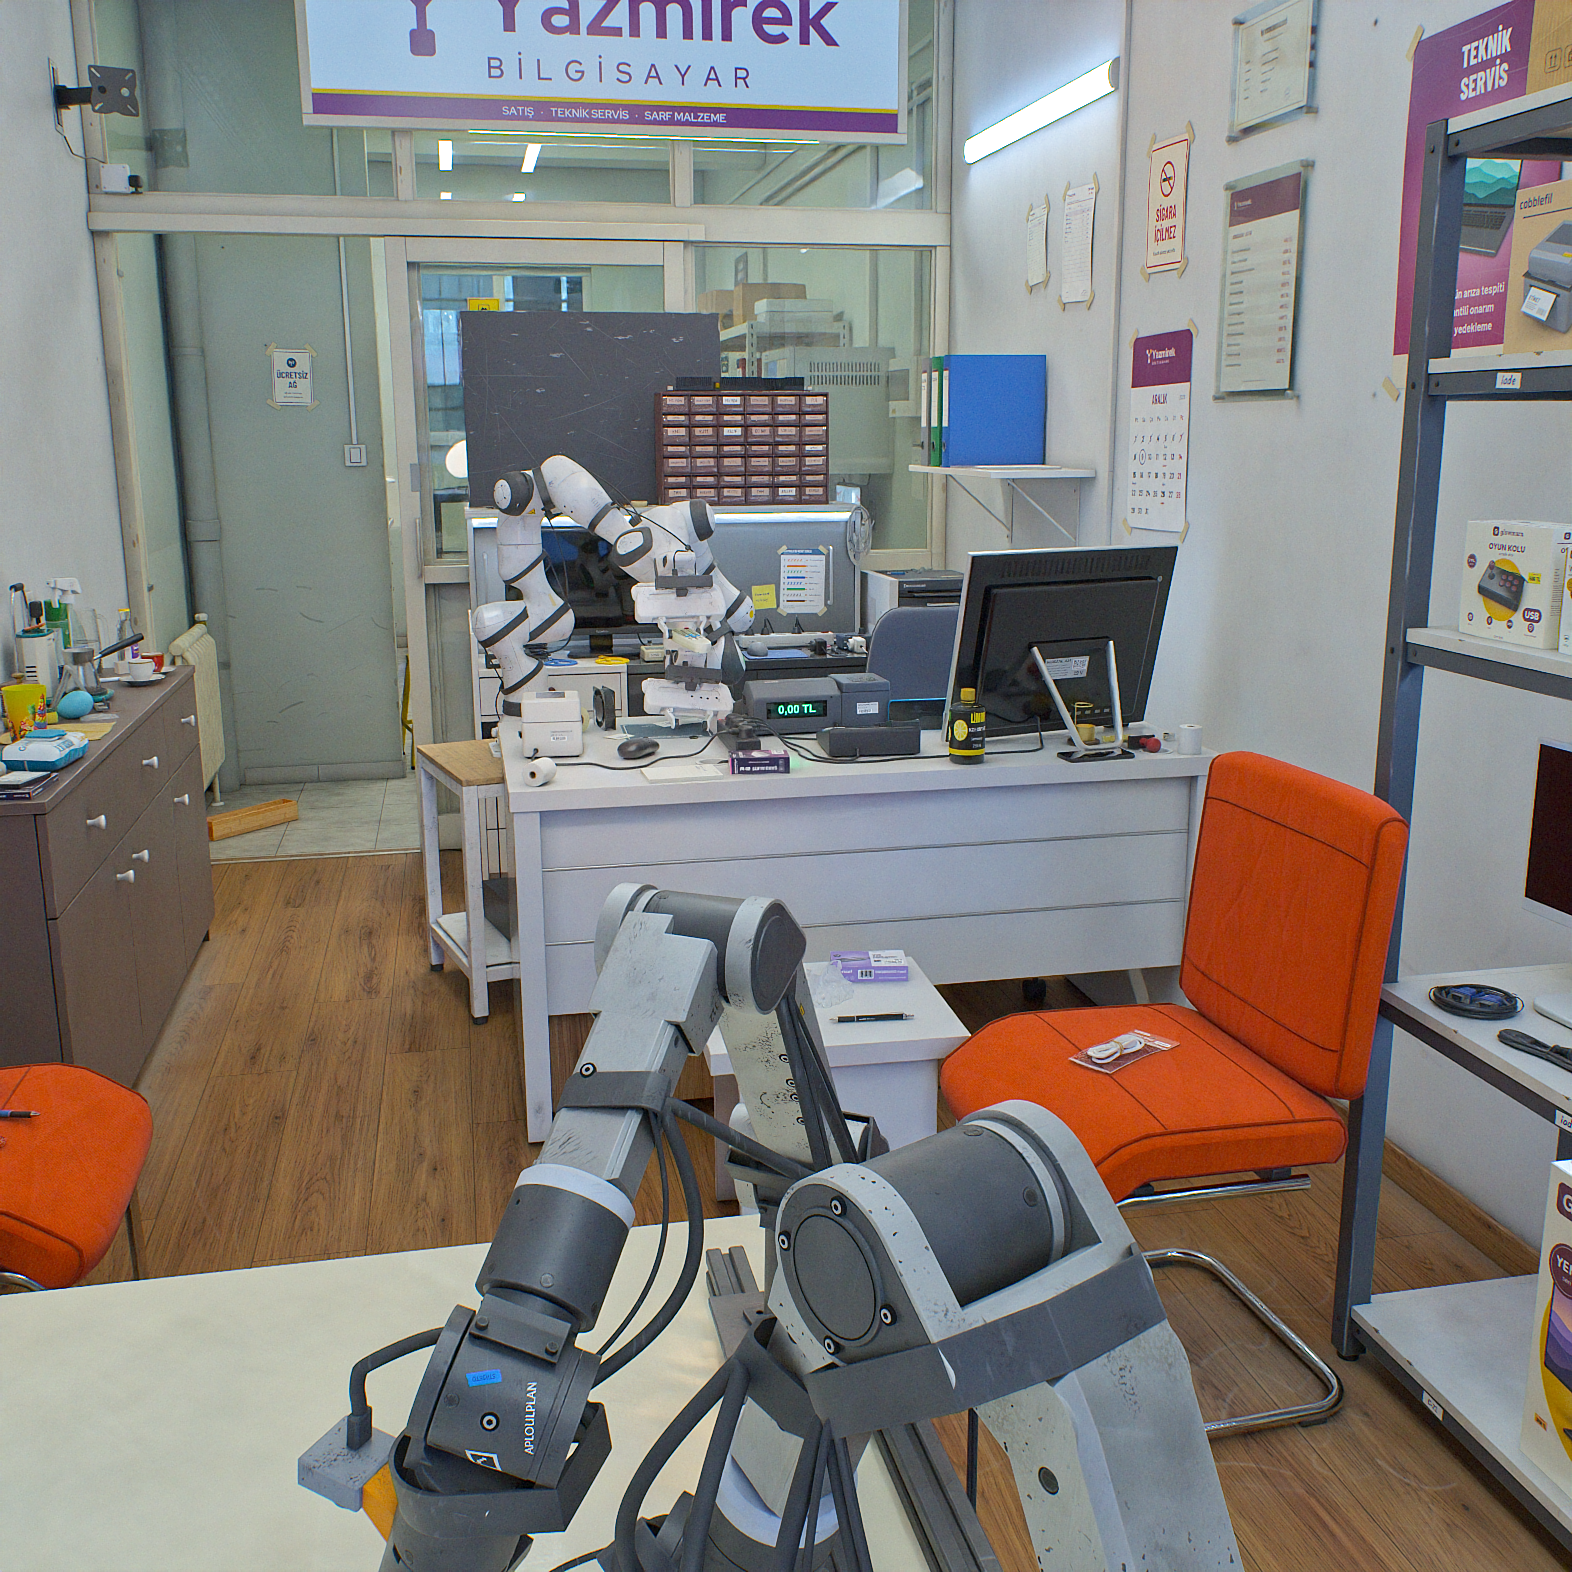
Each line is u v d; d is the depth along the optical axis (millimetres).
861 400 6078
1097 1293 457
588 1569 917
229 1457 1018
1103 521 4159
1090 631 3401
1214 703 3631
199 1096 3409
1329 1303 2580
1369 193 2924
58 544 4191
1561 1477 1974
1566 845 2182
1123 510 4070
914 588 4959
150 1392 1088
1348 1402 2318
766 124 5065
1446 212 2046
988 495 5092
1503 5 2525
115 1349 1139
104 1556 929
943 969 3291
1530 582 1971
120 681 4015
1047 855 3284
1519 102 1884
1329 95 3038
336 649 6370
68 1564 923
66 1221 1978
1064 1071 2292
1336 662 3115
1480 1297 2412
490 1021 3831
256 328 6050
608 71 4933
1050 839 3276
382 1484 728
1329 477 3106
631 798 3035
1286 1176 2172
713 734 3534
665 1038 773
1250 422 3402
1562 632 1914
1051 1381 445
